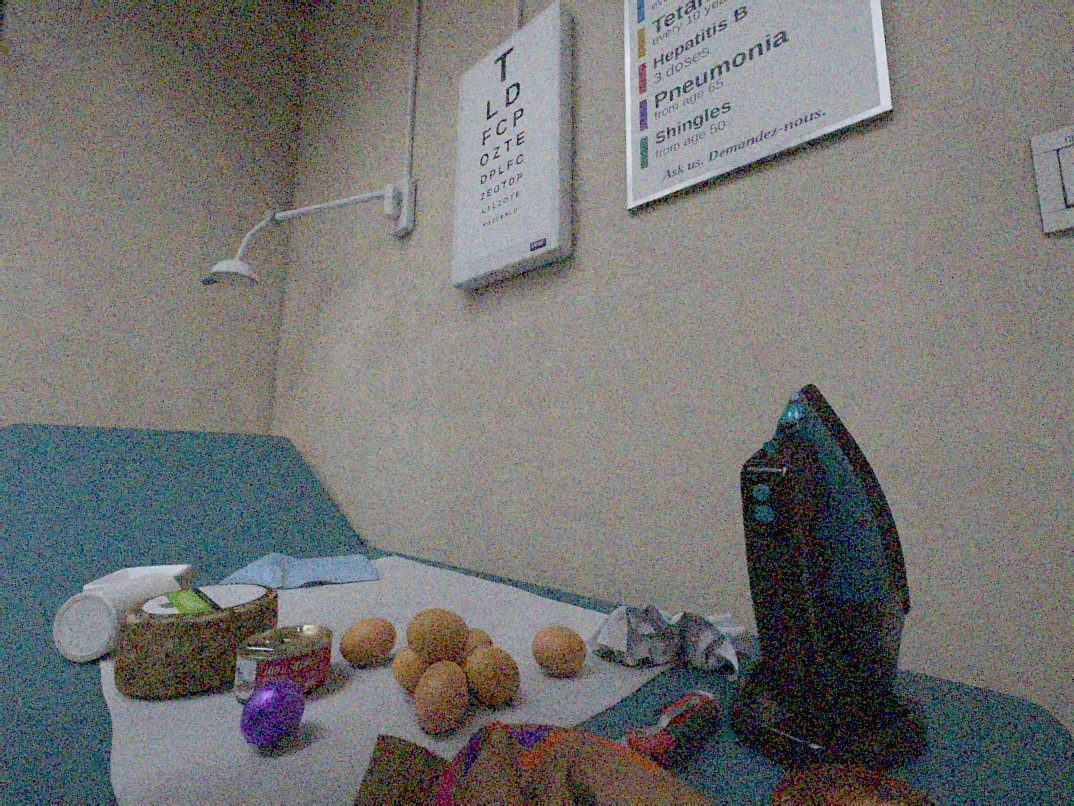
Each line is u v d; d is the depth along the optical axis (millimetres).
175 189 1586
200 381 1598
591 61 934
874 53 601
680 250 760
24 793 290
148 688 392
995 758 333
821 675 338
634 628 467
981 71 541
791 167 664
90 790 292
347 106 1662
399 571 867
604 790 205
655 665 475
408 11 1453
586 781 205
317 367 1569
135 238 1491
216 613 420
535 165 931
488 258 991
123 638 405
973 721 381
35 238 1316
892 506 546
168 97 1592
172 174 1583
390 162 1413
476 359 1052
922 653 515
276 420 1739
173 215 1576
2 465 944
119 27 1503
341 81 1722
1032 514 474
